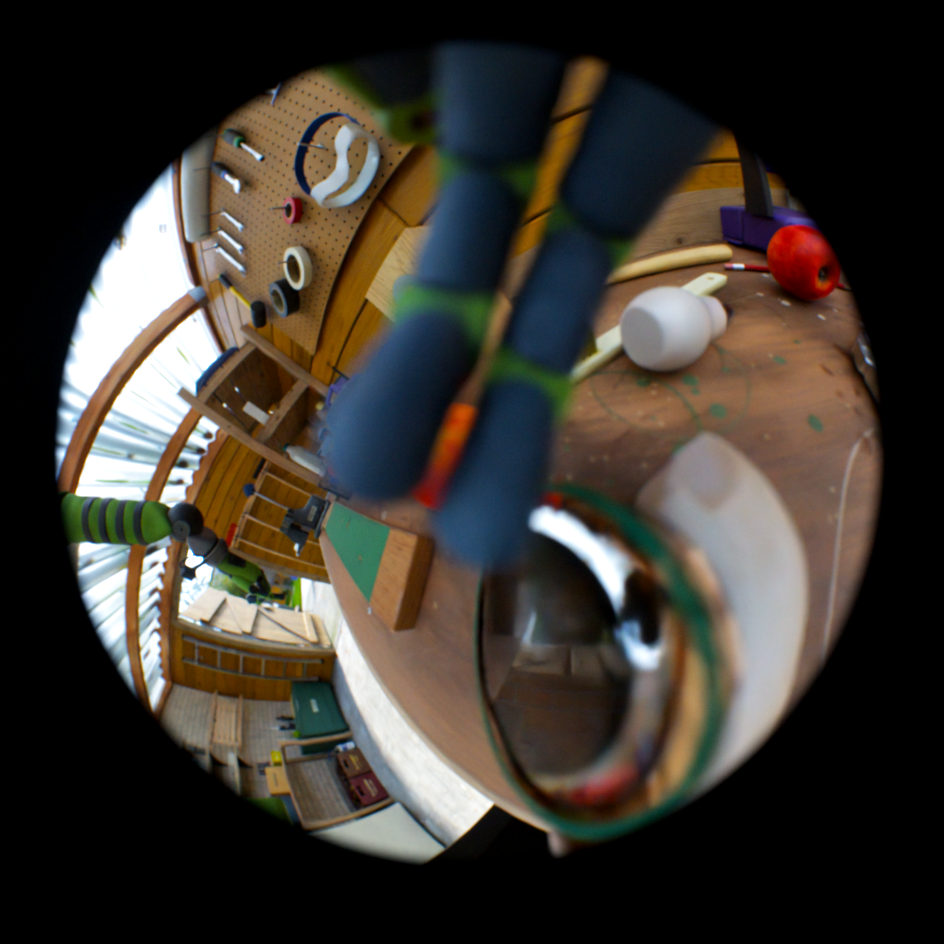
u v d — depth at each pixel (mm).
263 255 153
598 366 104
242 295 234
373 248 225
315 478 650
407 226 190
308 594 2875
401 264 147
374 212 155
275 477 1301
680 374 63
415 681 64
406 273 158
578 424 101
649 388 76
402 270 154
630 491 64
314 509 446
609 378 99
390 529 138
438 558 116
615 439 80
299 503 1512
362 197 115
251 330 392
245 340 455
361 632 116
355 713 562
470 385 225
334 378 666
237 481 990
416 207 155
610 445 81
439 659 69
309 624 1465
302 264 192
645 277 110
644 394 77
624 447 75
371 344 482
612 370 99
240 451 1045
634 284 118
